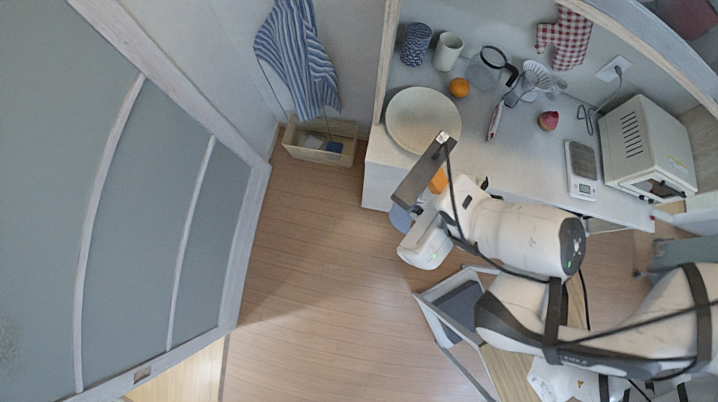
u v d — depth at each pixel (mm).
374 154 667
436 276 1456
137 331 601
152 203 654
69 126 336
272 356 1359
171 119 665
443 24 632
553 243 226
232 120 1070
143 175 599
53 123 295
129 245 573
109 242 498
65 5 228
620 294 1384
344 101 1227
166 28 544
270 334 1388
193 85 751
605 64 523
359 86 1077
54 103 286
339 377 1336
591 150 645
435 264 402
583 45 474
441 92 706
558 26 467
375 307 1423
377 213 1532
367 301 1431
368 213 1532
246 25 780
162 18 513
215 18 734
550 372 468
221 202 1082
